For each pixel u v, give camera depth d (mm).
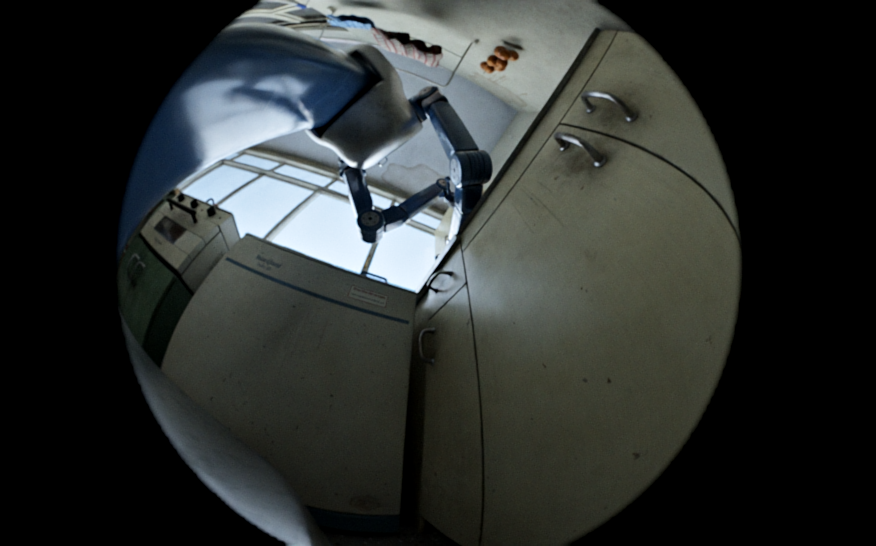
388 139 537
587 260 166
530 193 297
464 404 269
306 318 417
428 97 553
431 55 466
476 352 302
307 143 1628
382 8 321
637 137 100
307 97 242
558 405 134
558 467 88
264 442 178
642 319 91
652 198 94
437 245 1546
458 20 352
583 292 161
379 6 301
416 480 281
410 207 730
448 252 581
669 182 71
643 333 86
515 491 101
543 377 168
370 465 250
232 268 371
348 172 721
